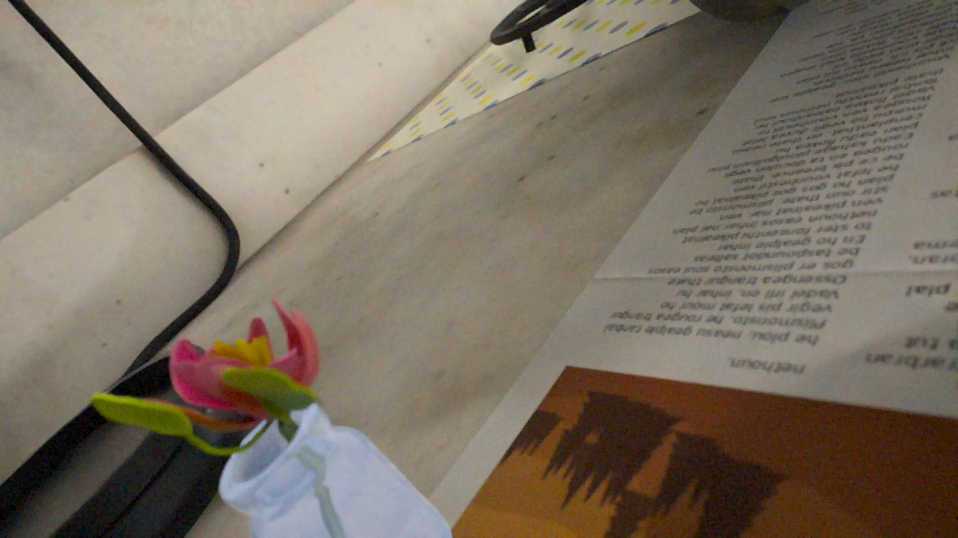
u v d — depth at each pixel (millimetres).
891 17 162
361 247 290
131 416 80
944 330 83
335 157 490
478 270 190
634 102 227
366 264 263
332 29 502
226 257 424
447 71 581
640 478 93
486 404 132
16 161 370
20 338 343
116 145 407
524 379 130
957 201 100
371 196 366
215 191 424
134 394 231
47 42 365
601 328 129
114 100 381
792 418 86
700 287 120
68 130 390
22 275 347
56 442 224
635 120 212
